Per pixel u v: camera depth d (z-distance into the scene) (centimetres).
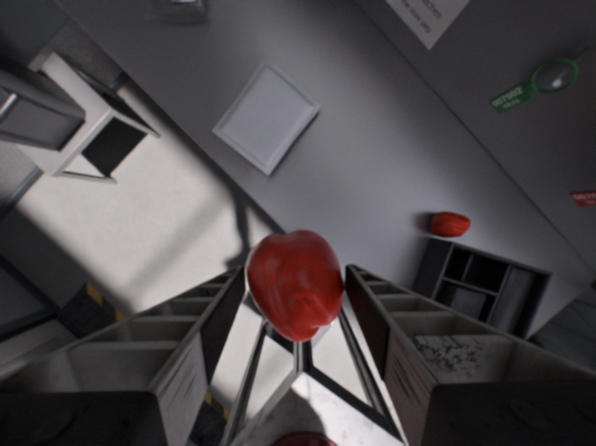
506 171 37.8
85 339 5.4
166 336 6.3
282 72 34.5
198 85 36.7
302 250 9.6
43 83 77.2
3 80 62.7
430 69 34.4
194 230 125.2
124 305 128.9
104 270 127.1
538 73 24.8
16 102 63.9
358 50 36.3
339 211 38.6
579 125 25.5
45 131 80.4
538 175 33.9
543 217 38.7
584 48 20.7
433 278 34.9
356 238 39.0
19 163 110.3
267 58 36.4
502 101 27.0
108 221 124.7
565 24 20.7
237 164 37.9
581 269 39.5
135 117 119.8
